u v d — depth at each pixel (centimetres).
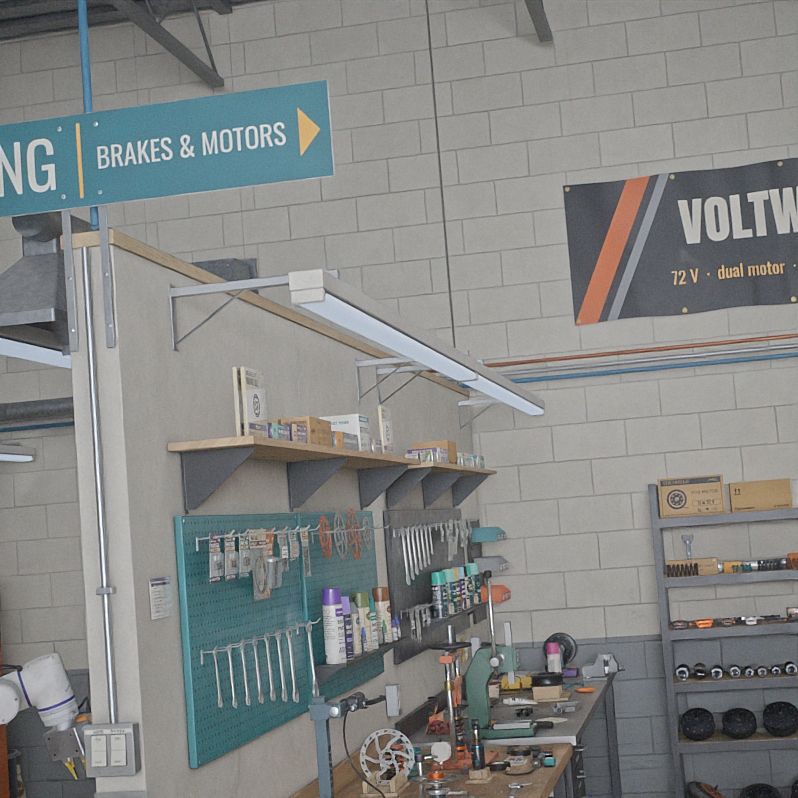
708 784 815.2
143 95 909.6
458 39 871.6
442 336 861.9
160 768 347.8
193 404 393.7
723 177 834.1
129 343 353.4
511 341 853.5
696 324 832.9
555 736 578.4
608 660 761.0
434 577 661.3
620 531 833.9
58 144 351.1
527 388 849.9
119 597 342.7
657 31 848.2
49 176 351.0
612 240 844.3
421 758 458.8
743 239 829.9
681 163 840.5
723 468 824.8
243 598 412.1
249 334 448.7
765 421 821.8
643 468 833.6
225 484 413.5
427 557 677.7
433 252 866.2
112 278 348.1
